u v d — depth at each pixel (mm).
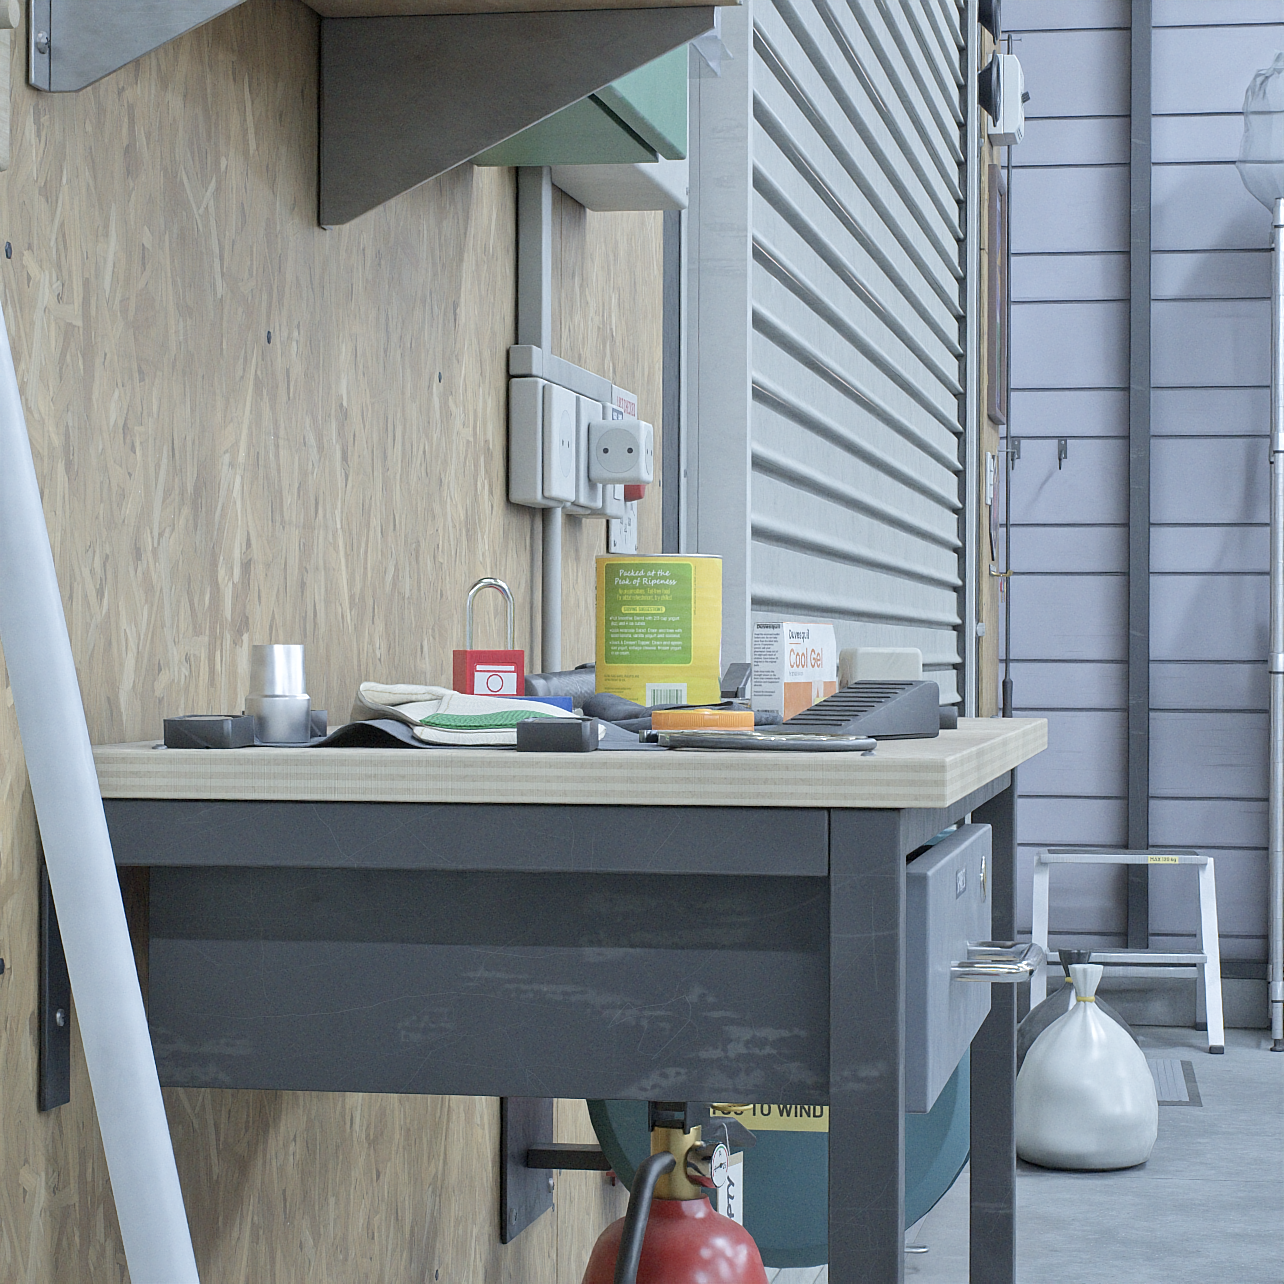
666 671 1879
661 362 3041
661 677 1879
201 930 1465
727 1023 1423
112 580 1513
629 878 1431
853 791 1349
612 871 1372
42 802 1118
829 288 4116
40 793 1118
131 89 1537
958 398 6307
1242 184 7887
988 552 7498
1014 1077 2182
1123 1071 5610
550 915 1437
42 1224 1425
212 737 1427
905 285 5082
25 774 1402
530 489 2359
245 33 1720
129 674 1538
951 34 6125
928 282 5673
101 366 1497
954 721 1856
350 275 1933
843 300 4274
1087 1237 4982
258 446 1746
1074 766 7955
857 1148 1353
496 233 2331
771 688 1827
